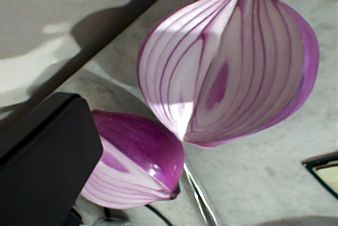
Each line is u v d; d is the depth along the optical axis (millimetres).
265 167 145
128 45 145
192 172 163
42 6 106
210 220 180
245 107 81
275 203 153
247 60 79
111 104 171
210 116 94
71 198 60
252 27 77
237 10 81
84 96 178
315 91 117
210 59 90
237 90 83
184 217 192
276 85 72
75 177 60
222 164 156
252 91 78
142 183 133
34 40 128
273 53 73
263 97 76
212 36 85
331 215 142
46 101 54
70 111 53
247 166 149
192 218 189
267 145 138
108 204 132
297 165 136
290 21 69
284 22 70
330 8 103
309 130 126
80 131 59
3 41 116
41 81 194
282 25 70
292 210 150
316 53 70
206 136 97
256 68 77
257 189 154
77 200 243
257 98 78
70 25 132
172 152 116
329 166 127
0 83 158
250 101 79
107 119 121
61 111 52
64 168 54
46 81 200
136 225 222
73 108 55
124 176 133
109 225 208
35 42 130
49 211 51
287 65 69
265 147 139
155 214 204
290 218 153
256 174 149
